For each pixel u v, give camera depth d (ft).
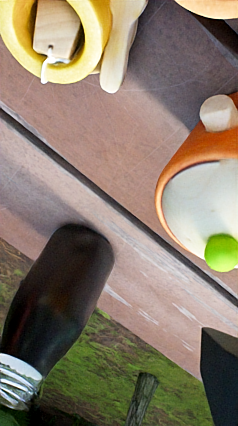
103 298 1.415
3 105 0.962
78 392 10.041
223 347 0.226
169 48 0.730
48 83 0.874
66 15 0.663
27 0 0.656
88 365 8.631
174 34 0.710
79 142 0.958
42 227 1.249
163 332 1.432
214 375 0.245
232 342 0.235
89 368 8.712
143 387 7.686
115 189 1.024
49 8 0.666
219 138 0.591
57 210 1.165
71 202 1.119
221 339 0.242
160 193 0.660
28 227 1.276
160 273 1.201
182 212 0.617
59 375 9.680
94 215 1.123
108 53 0.710
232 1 0.519
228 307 1.199
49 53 0.676
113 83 0.741
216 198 0.575
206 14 0.539
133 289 1.310
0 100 0.954
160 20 0.702
